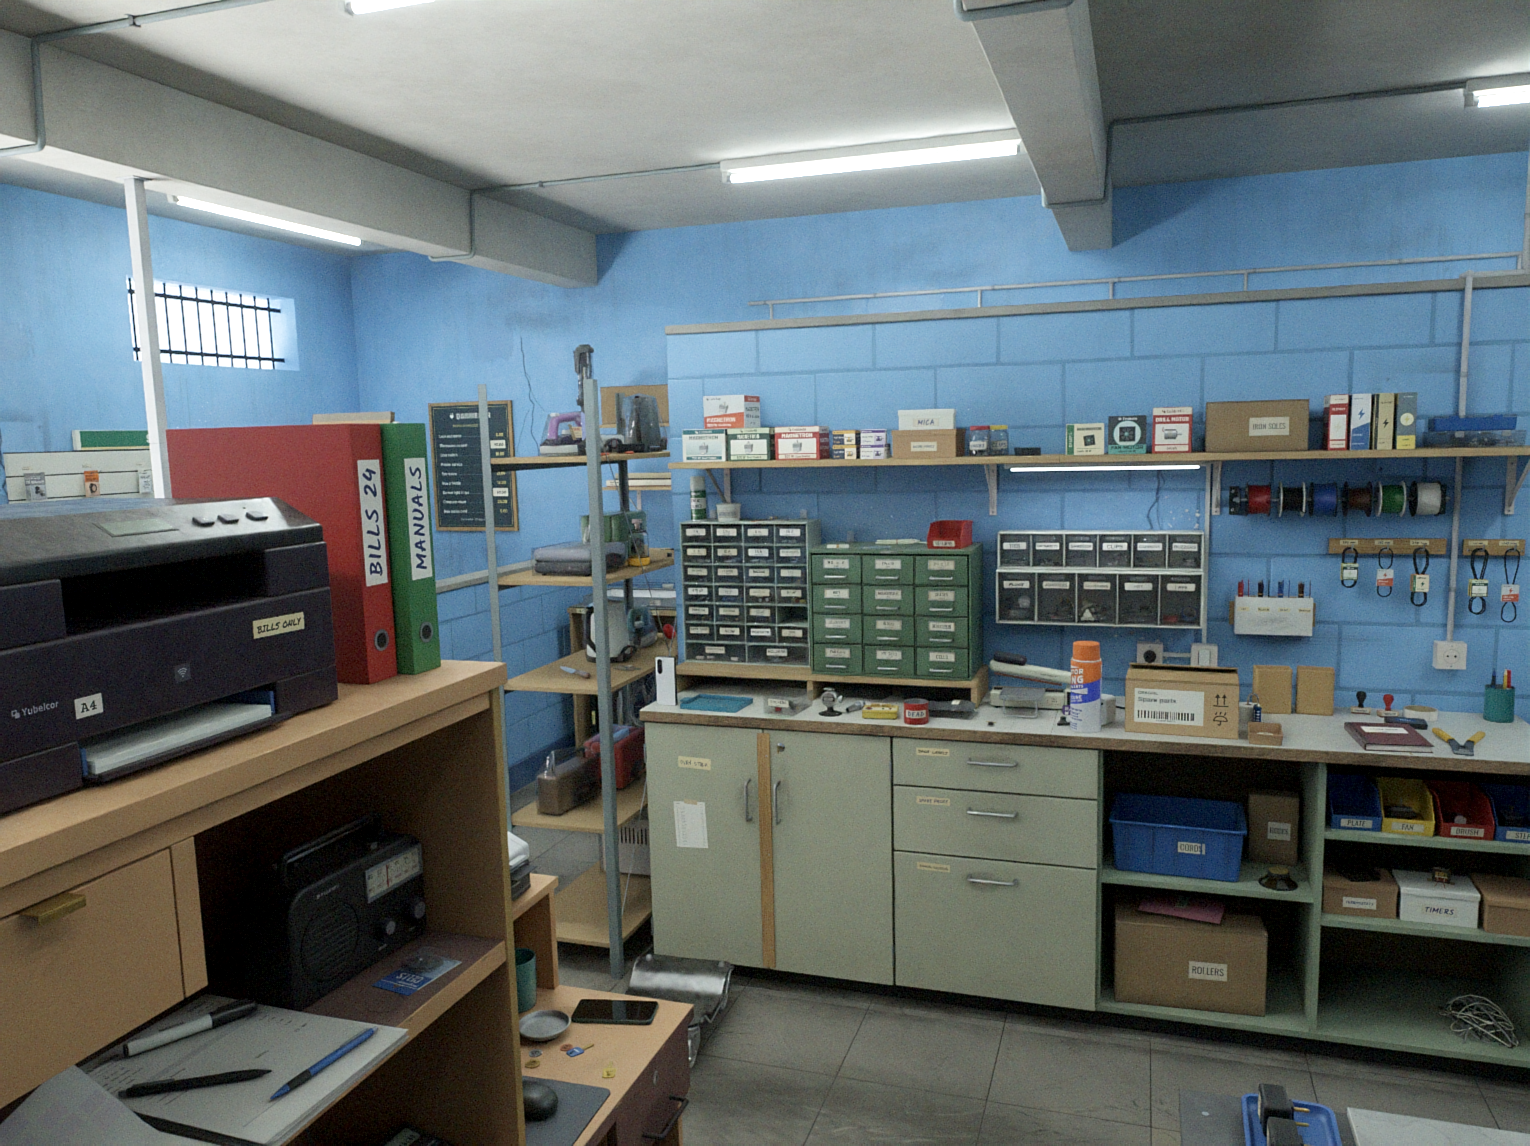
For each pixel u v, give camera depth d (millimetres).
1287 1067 2993
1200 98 3896
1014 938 3201
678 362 3815
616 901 3533
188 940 1008
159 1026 1289
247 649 1138
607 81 3545
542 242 5646
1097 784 3070
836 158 4451
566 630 5991
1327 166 4988
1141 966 3151
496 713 1480
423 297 6584
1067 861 3124
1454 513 3128
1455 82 3786
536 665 5699
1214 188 5190
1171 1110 2819
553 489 6480
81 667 960
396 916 1478
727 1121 2821
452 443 6636
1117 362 3373
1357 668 3276
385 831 1517
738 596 3773
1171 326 3313
